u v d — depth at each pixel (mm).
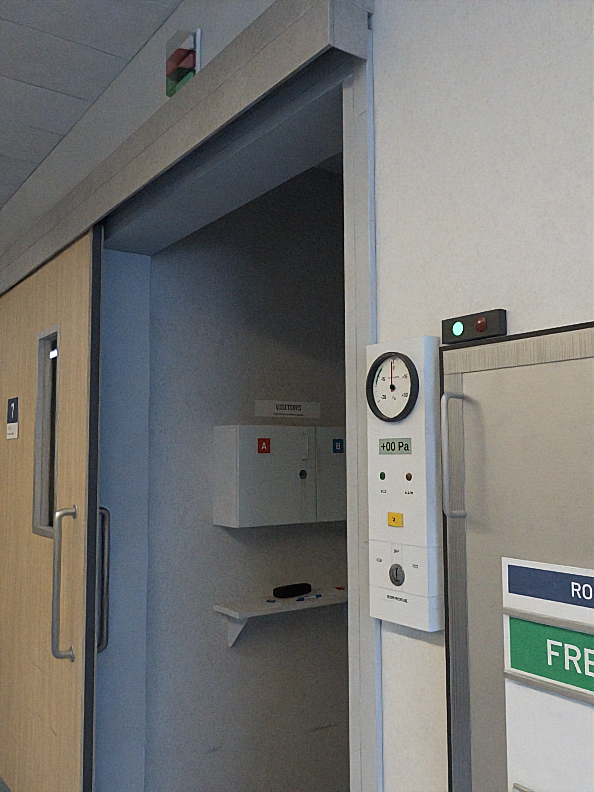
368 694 1116
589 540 814
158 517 2376
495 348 932
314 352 2799
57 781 2104
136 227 2026
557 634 839
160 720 2332
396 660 1090
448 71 1054
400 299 1116
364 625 1130
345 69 1230
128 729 2166
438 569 1011
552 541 853
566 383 847
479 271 990
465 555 959
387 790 1094
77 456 2081
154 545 2361
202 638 2438
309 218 2829
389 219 1145
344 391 2873
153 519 2365
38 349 2447
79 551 2033
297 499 2495
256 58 1312
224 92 1406
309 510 2522
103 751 2118
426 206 1079
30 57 2057
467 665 948
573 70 883
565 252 881
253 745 2524
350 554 1165
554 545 851
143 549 2233
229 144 1552
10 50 2021
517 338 906
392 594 1054
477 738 932
